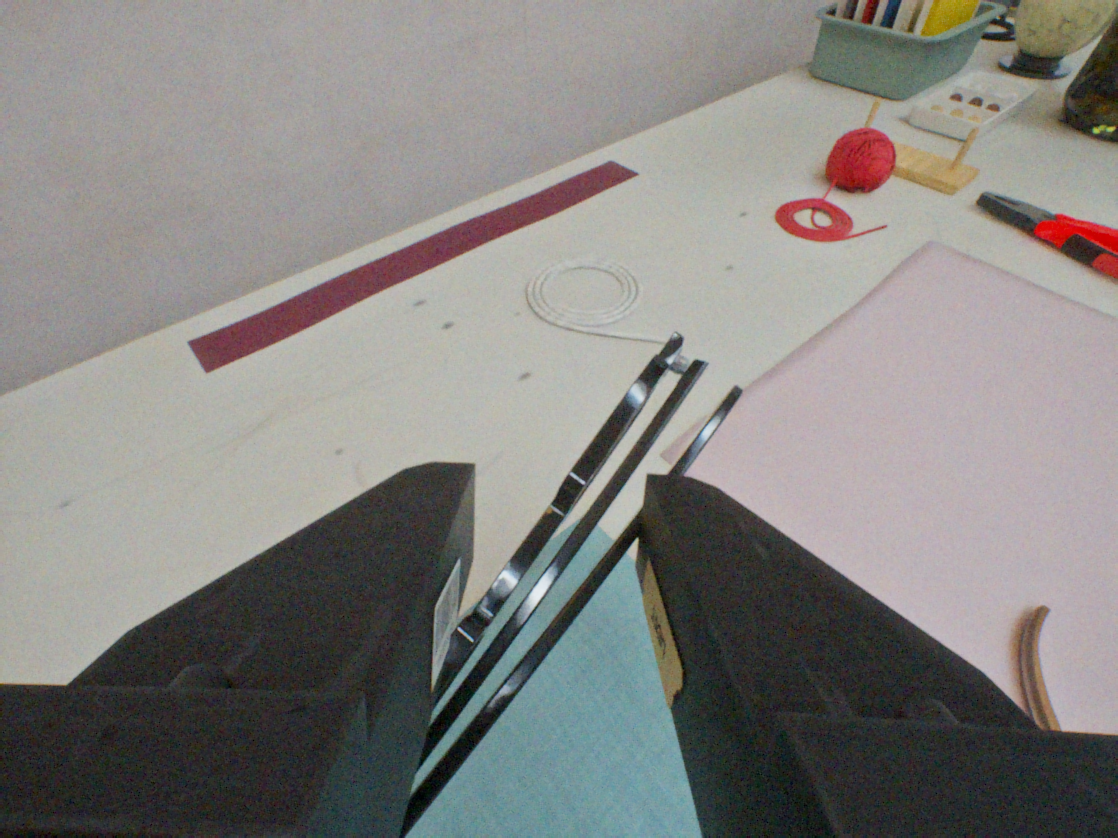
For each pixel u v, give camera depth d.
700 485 0.115
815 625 0.072
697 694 0.074
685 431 0.372
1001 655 0.272
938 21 0.702
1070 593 0.292
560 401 0.392
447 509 0.097
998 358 0.412
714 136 0.684
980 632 0.280
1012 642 0.276
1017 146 0.653
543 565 0.307
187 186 0.504
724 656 0.065
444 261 0.509
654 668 0.270
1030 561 0.305
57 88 0.412
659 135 0.688
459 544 0.101
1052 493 0.333
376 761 0.054
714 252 0.514
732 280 0.484
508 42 0.631
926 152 0.620
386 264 0.507
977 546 0.311
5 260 0.450
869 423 0.372
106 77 0.426
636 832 0.228
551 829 0.229
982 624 0.282
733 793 0.059
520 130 0.714
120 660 0.059
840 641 0.070
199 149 0.494
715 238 0.530
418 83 0.590
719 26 0.847
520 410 0.386
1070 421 0.370
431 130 0.632
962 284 0.473
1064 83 0.786
